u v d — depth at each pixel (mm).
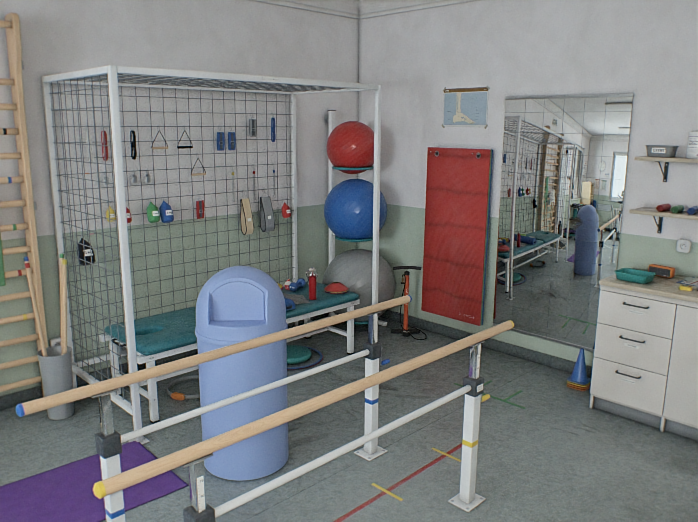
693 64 3659
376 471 3215
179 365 2431
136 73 3139
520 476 3171
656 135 3871
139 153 4223
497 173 4734
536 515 2847
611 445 3483
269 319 3010
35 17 3656
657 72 3811
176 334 3806
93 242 4126
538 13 4308
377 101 4420
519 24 4423
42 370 3667
